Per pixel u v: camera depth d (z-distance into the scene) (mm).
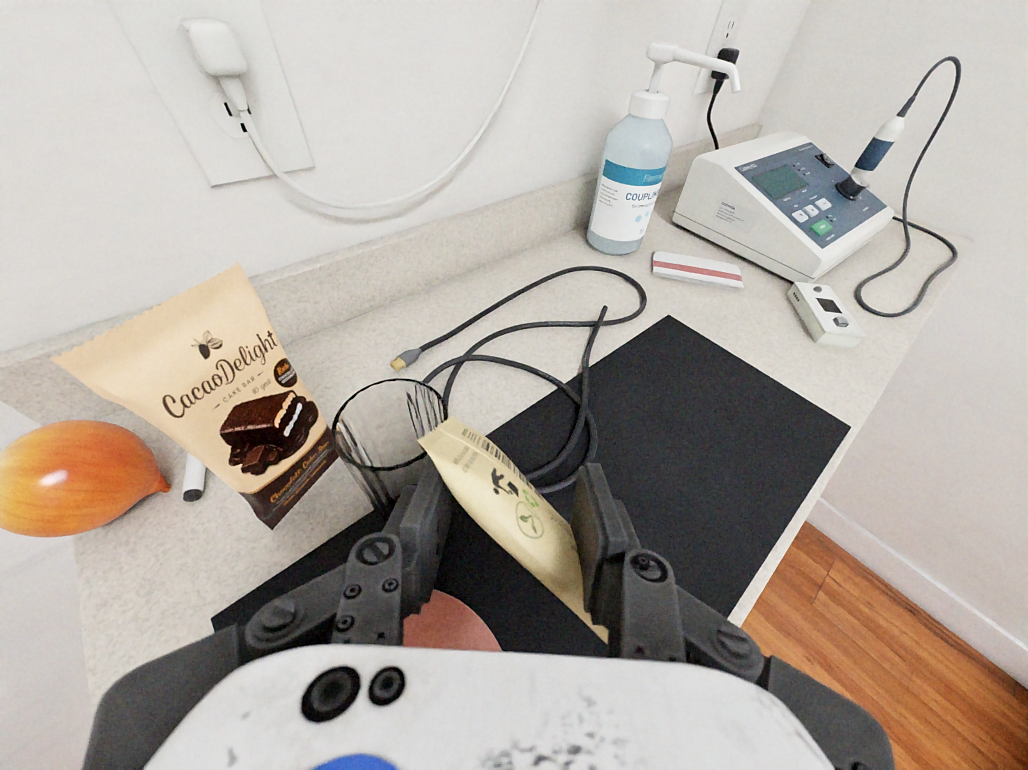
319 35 279
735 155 550
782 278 542
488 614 240
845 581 1088
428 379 362
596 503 113
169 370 165
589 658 64
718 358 415
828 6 676
